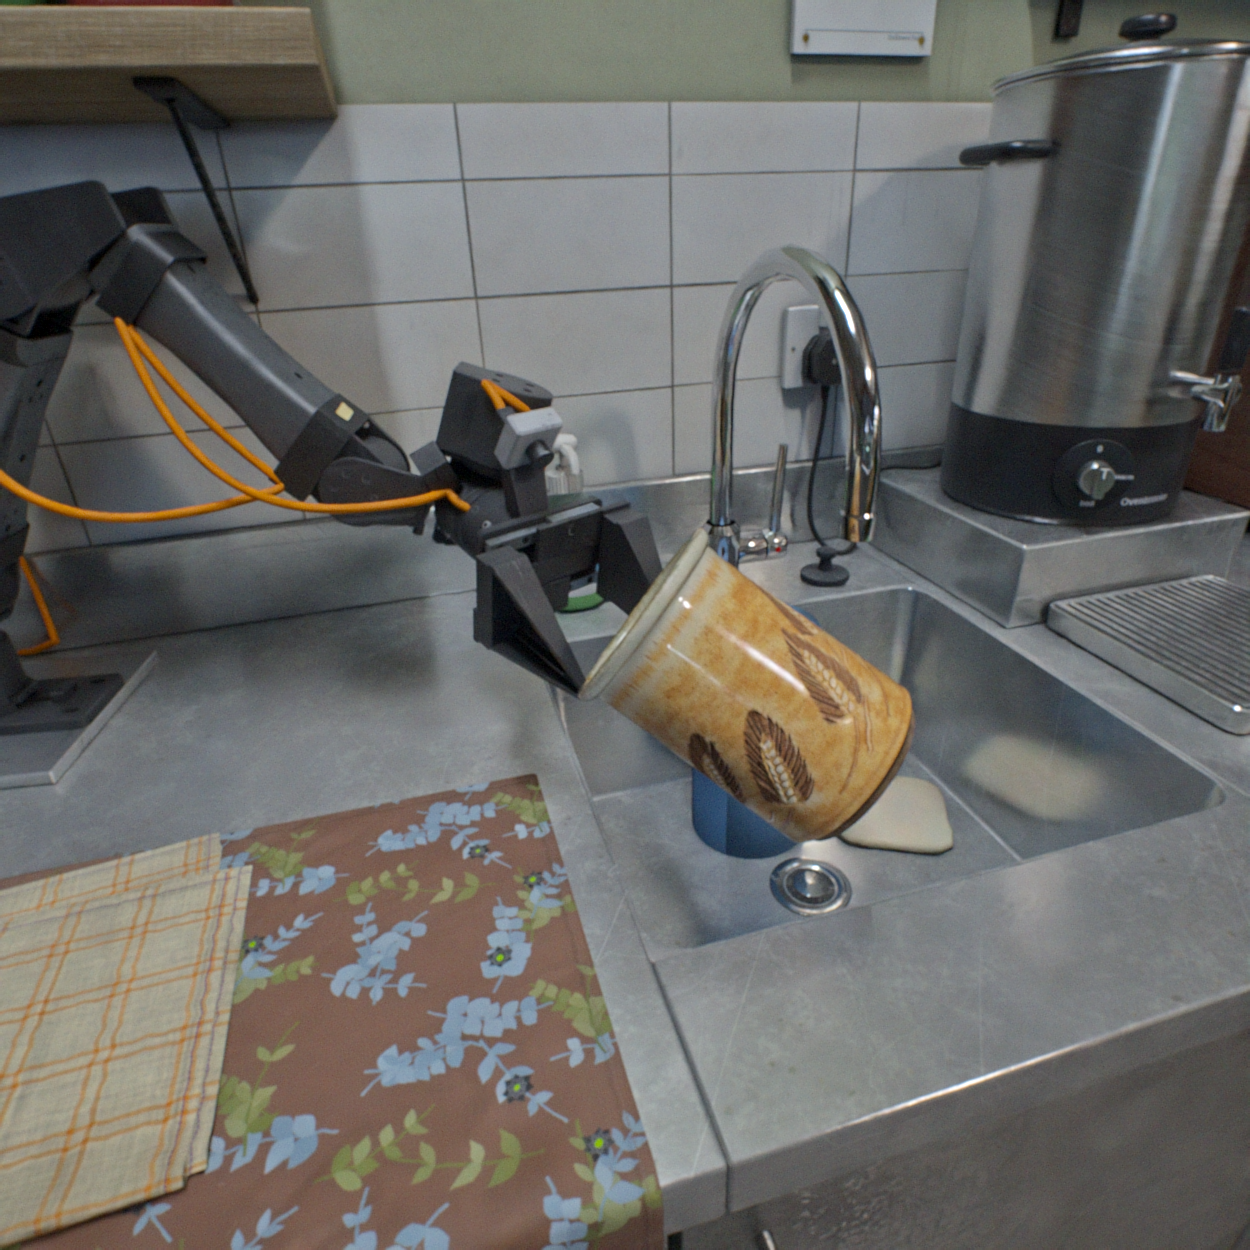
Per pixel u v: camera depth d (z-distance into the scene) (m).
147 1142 0.336
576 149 0.719
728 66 0.732
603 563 0.559
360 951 0.430
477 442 0.542
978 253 0.731
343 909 0.458
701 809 0.761
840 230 0.817
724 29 0.718
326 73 0.546
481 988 0.406
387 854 0.498
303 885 0.476
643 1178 0.318
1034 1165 0.456
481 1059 0.370
